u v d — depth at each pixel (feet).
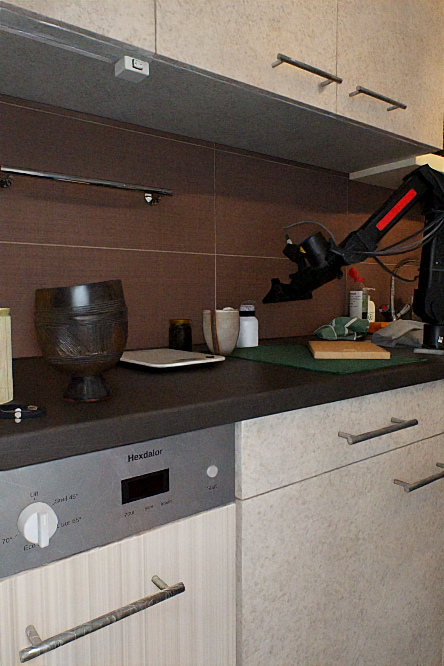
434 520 3.525
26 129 3.558
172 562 2.160
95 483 1.918
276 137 4.431
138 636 2.075
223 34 3.171
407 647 3.396
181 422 2.069
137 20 2.802
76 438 1.792
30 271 3.630
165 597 1.974
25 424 1.792
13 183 3.525
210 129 4.207
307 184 5.357
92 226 3.901
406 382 3.090
